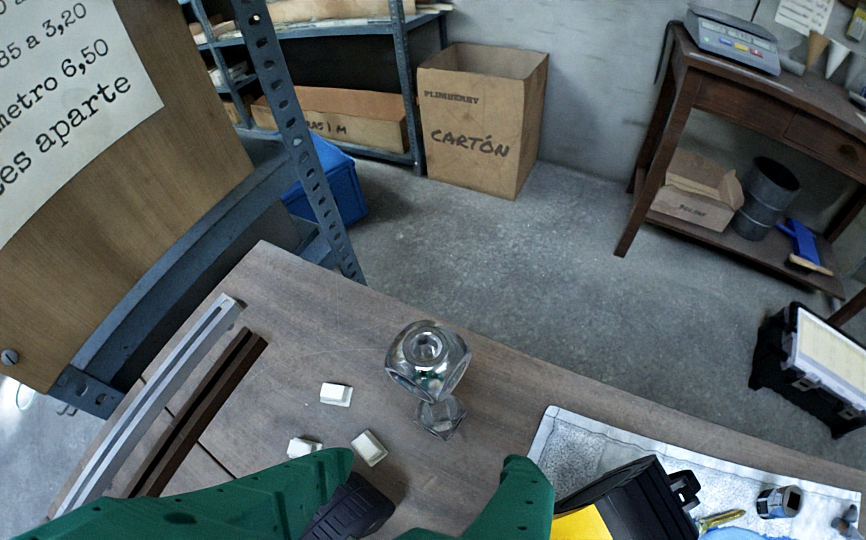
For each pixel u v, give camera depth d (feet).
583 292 4.128
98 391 0.803
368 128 5.771
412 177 5.929
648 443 0.578
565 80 4.533
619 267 4.286
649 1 3.034
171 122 0.768
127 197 0.734
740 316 3.510
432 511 0.576
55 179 0.546
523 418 0.674
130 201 0.745
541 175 5.623
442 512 0.572
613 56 3.866
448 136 4.952
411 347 0.387
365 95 6.431
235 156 0.999
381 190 5.799
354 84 6.614
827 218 3.228
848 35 1.587
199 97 0.810
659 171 3.193
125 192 0.724
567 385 0.704
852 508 0.290
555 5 3.734
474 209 5.263
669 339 3.539
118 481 0.618
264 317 0.910
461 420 0.659
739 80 2.006
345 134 6.169
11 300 0.504
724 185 3.817
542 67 4.207
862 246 2.951
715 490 0.476
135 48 0.593
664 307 3.812
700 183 4.182
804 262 2.954
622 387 3.305
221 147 0.942
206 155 0.907
